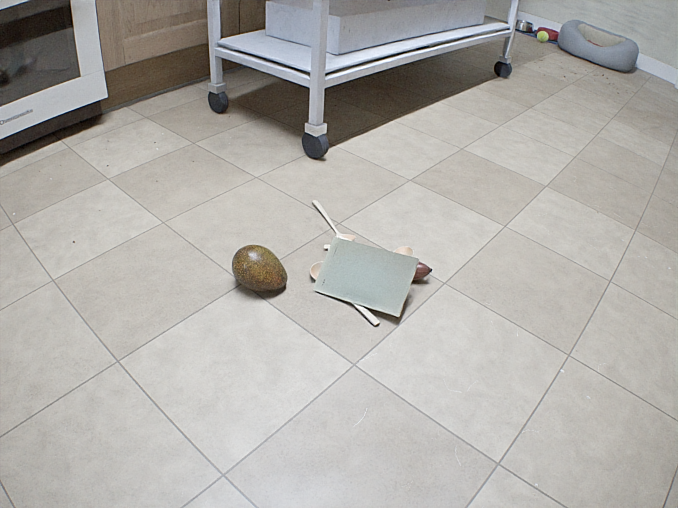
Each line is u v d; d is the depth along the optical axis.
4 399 0.611
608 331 0.784
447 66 1.864
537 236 0.991
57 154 1.177
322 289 0.825
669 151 1.442
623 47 2.102
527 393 0.683
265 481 0.566
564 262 0.928
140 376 0.674
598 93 1.826
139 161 1.152
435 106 1.508
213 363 0.703
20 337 0.705
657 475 0.561
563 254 0.948
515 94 1.675
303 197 1.054
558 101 1.672
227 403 0.651
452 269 0.895
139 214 0.980
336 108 1.444
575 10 2.457
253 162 1.164
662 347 0.754
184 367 0.693
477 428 0.636
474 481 0.574
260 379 0.686
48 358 0.680
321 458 0.595
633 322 0.802
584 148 1.364
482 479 0.576
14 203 0.996
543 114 1.546
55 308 0.762
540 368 0.720
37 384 0.641
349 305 0.811
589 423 0.639
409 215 1.022
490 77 1.804
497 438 0.624
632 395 0.676
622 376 0.706
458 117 1.452
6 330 0.713
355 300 0.800
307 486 0.564
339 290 0.815
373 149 1.246
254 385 0.678
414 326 0.781
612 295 0.858
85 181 1.074
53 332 0.721
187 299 0.801
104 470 0.553
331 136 1.292
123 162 1.146
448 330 0.777
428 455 0.603
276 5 1.221
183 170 1.123
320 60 1.030
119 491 0.533
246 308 0.793
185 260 0.876
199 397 0.655
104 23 1.169
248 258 0.779
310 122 1.136
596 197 1.140
